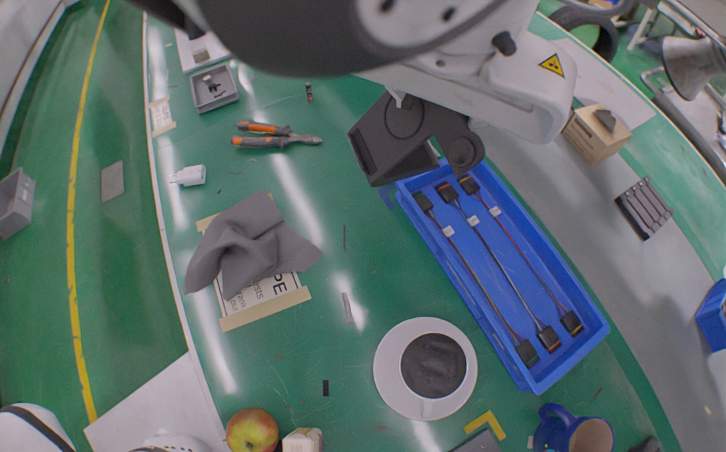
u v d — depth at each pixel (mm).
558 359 437
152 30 1007
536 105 199
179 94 785
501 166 648
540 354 450
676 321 459
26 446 168
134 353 1173
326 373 455
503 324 478
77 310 1252
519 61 185
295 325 492
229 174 642
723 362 394
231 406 426
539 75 182
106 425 484
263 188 623
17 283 1300
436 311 501
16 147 1869
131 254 1410
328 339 481
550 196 610
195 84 790
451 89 232
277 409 427
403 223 581
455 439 401
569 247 552
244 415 373
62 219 1515
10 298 1251
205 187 627
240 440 351
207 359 461
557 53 184
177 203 609
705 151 702
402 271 536
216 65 845
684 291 488
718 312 396
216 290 519
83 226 1490
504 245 548
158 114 747
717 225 563
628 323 470
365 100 747
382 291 519
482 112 241
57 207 1558
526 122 223
